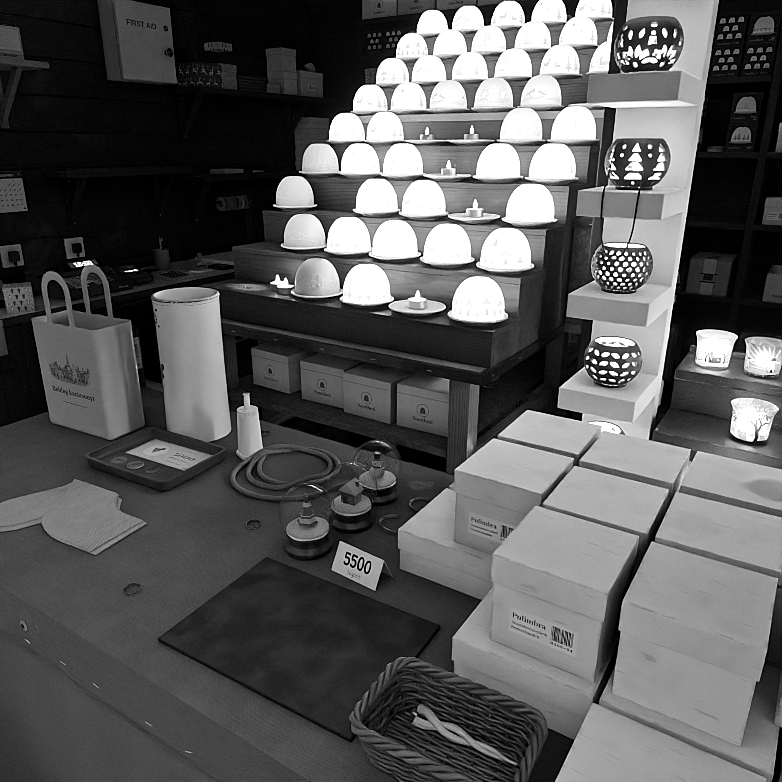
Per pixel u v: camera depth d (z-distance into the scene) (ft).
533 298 4.464
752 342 3.721
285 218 5.614
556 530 2.257
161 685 2.319
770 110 8.230
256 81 10.793
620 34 2.969
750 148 8.482
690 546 2.168
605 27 5.957
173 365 4.033
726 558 2.115
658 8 3.176
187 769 2.479
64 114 8.838
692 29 3.126
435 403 4.590
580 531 2.252
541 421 3.152
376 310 4.509
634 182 3.101
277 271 5.316
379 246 4.740
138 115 9.751
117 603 2.733
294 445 4.067
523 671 2.131
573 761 1.802
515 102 5.818
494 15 6.500
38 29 8.362
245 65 11.249
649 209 2.996
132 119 9.682
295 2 11.935
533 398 5.502
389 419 4.824
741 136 8.498
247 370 10.775
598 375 3.439
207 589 2.821
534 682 2.120
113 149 9.521
